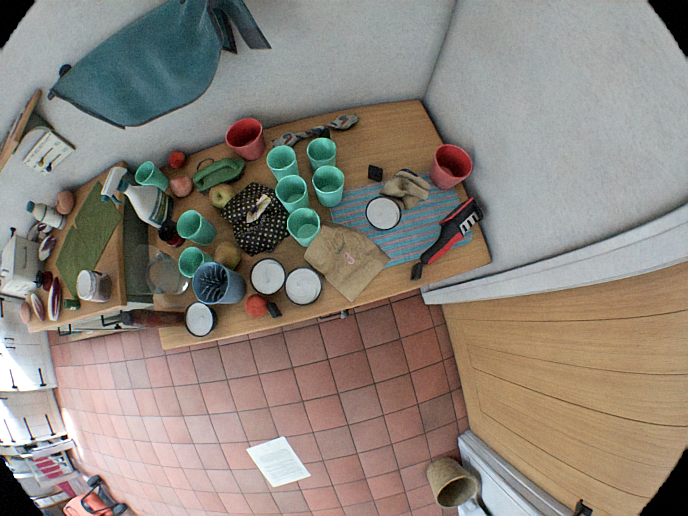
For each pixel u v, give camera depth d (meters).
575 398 0.444
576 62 0.227
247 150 0.662
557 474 0.444
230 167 0.692
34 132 0.301
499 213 0.611
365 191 0.709
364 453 1.206
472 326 1.046
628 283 0.292
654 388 0.183
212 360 1.321
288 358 1.331
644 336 0.243
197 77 0.385
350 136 0.751
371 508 1.108
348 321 1.373
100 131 0.477
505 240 0.614
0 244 0.479
